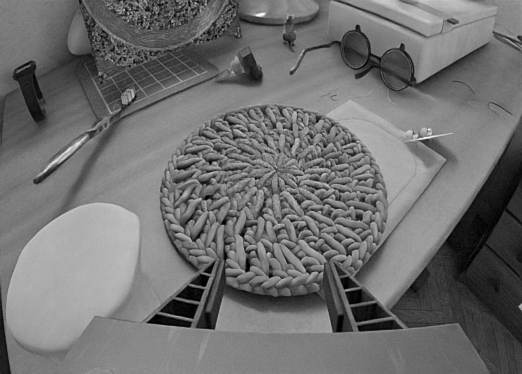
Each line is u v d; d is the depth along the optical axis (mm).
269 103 355
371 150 291
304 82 386
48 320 113
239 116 316
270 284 194
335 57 437
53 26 465
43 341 108
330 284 108
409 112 337
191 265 220
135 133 331
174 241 224
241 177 258
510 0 718
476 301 921
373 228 216
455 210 238
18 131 363
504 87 394
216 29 465
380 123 319
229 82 393
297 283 192
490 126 320
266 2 540
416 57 351
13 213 262
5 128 374
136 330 53
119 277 129
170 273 216
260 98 363
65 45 497
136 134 330
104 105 374
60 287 123
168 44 425
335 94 364
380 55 398
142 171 289
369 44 377
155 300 177
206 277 114
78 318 114
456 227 1030
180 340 51
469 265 917
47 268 130
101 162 302
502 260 778
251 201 241
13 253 230
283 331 185
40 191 280
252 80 394
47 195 275
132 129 337
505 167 988
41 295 120
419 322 907
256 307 197
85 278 127
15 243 237
